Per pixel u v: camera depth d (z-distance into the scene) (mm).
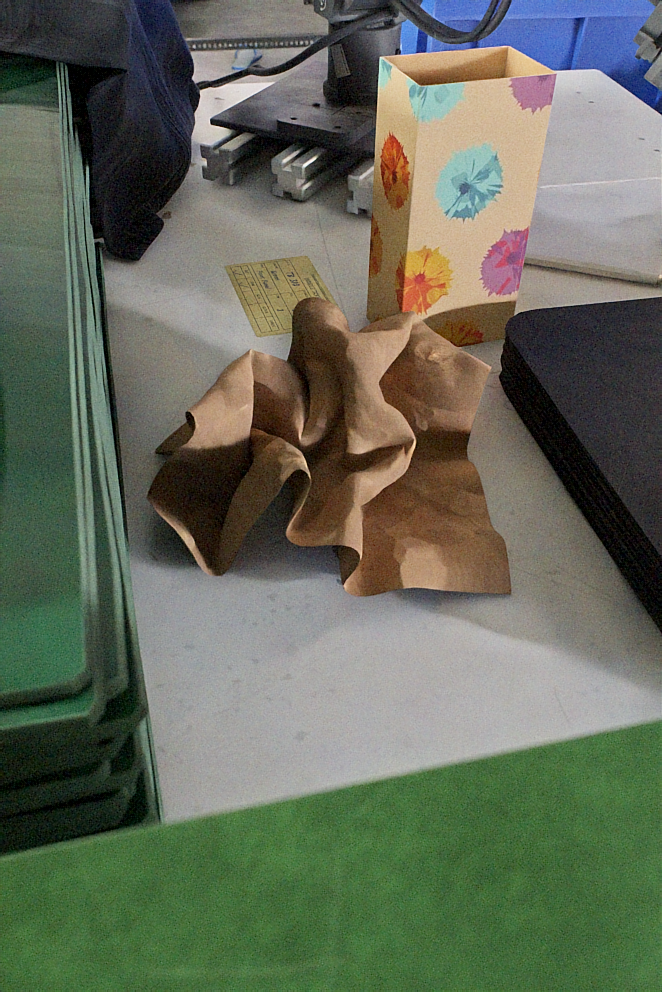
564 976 120
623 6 983
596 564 415
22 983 118
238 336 560
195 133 828
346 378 417
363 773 331
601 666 371
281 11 4160
